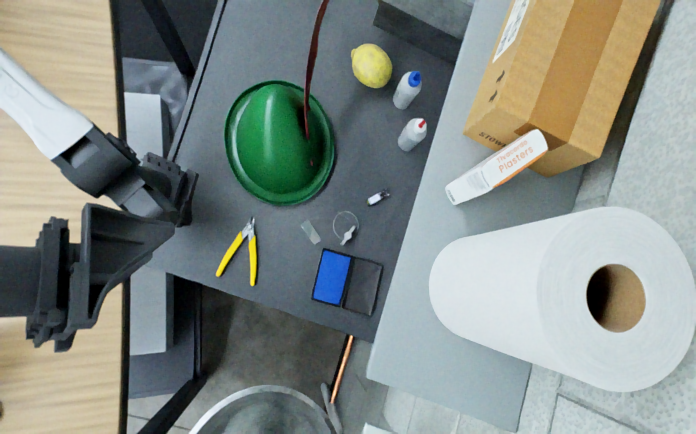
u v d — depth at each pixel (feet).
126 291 3.093
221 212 3.191
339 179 3.358
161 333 5.056
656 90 1.660
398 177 3.444
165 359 5.359
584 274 1.021
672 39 1.681
